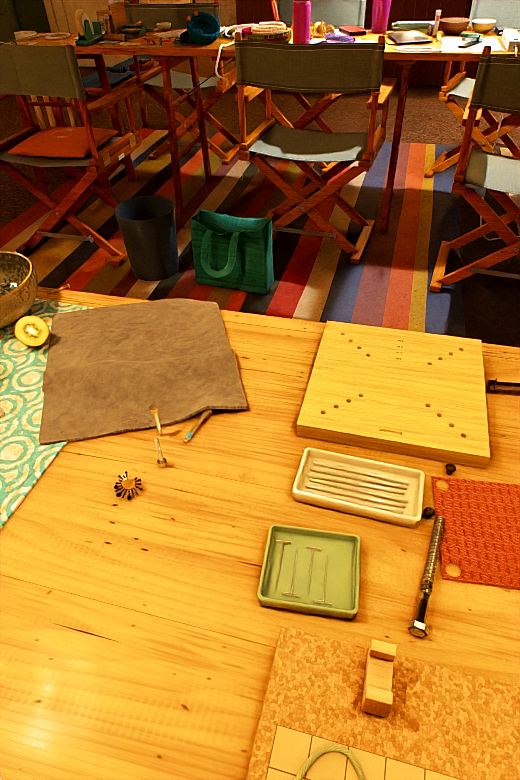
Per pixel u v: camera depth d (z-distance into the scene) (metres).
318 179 2.480
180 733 0.375
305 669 0.390
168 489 0.536
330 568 0.462
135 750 0.369
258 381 0.656
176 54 2.255
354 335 0.687
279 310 2.074
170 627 0.432
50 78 1.924
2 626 0.437
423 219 2.640
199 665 0.409
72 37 2.653
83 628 0.433
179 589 0.456
